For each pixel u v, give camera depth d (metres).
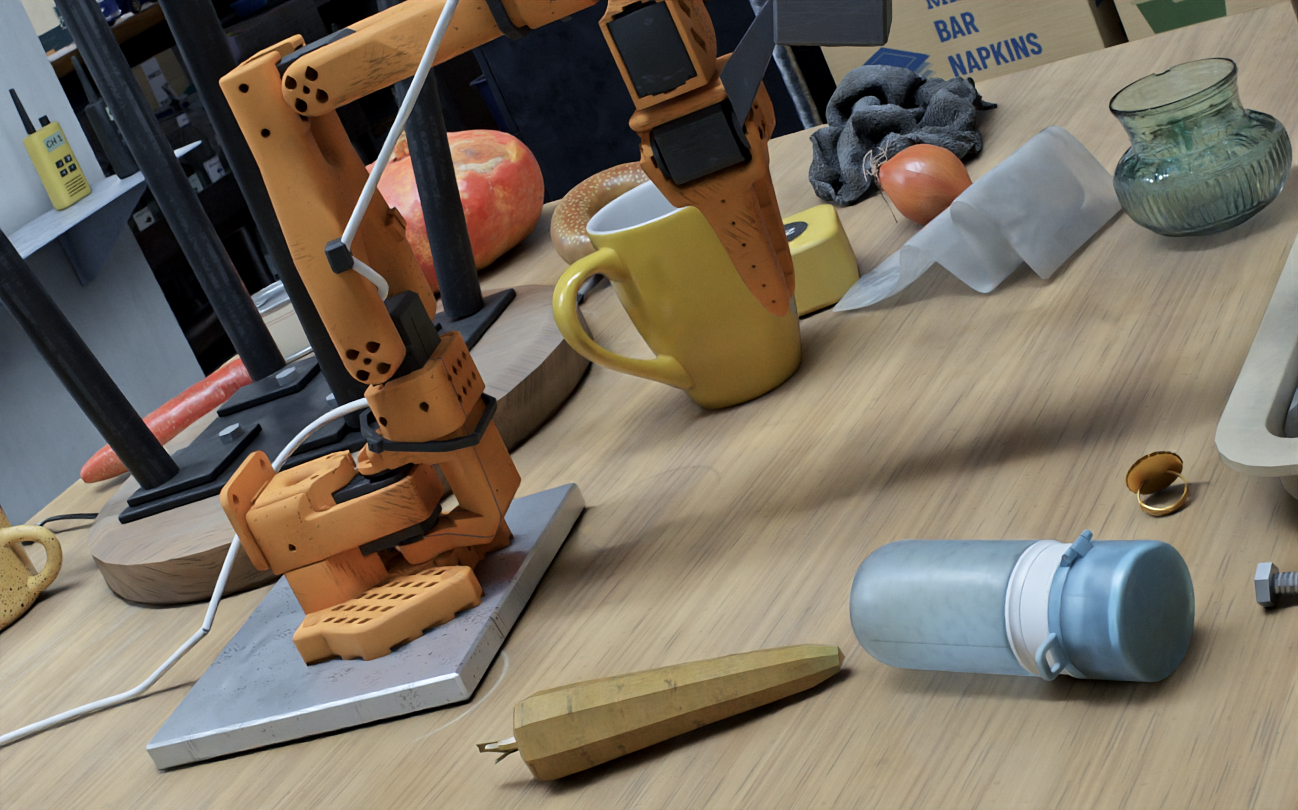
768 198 0.812
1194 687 0.592
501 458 0.872
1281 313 0.739
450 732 0.788
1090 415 0.806
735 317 0.967
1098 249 0.980
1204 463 0.723
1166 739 0.573
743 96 0.746
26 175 2.738
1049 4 2.323
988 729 0.623
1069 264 0.978
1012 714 0.625
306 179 0.800
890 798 0.611
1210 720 0.572
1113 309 0.899
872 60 2.463
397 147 1.490
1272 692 0.570
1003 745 0.611
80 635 1.103
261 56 0.817
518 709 0.707
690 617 0.794
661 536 0.883
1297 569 0.626
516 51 3.595
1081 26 2.319
